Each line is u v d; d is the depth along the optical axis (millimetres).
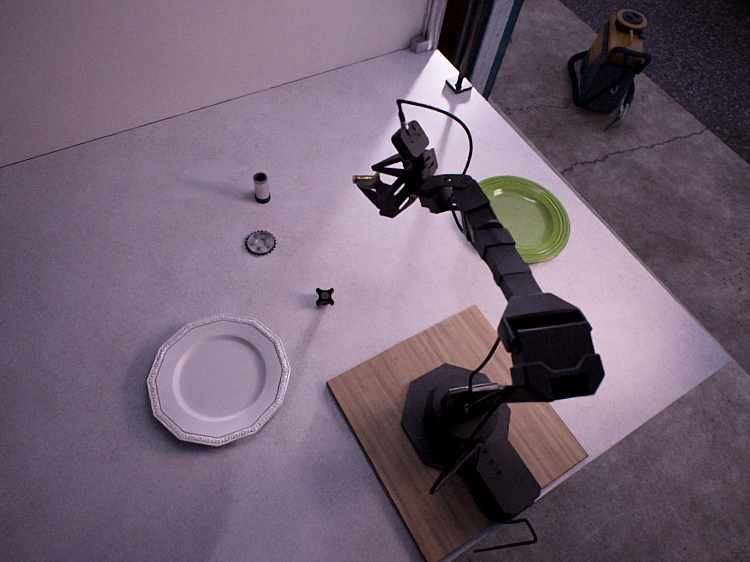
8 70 1038
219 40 1225
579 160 2555
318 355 1031
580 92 2777
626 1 3353
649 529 1698
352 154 1319
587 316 1138
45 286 1051
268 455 924
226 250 1136
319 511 886
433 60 1547
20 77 1060
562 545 1648
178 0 1103
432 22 1484
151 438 920
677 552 1670
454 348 1052
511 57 2930
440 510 892
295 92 1417
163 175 1226
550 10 3214
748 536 1717
